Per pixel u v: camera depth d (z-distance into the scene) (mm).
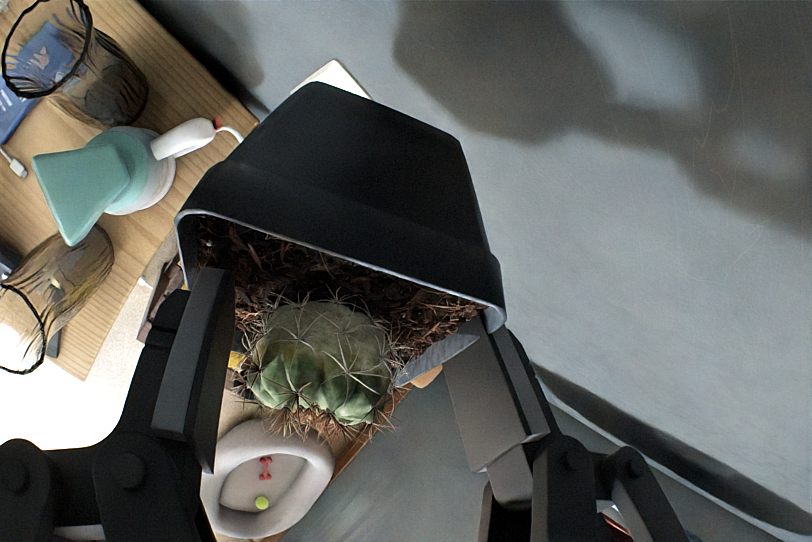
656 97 75
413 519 1157
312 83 91
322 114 80
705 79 58
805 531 180
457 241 70
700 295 126
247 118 343
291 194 58
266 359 63
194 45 306
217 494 1109
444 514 1105
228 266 66
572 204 153
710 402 195
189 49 332
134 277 316
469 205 83
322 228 57
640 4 55
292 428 1256
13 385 635
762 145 56
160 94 278
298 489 1354
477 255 70
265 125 70
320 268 69
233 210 51
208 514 1063
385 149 82
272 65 236
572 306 259
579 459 52
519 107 123
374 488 1353
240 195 53
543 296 289
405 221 67
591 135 108
